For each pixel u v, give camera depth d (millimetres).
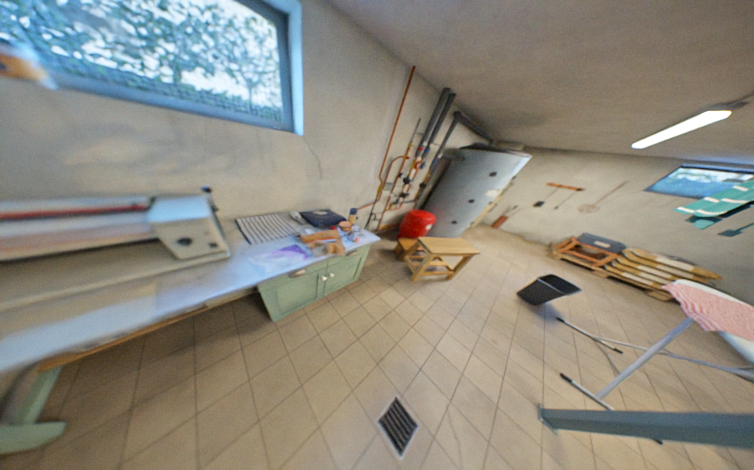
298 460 647
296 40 739
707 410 1039
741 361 1432
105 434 631
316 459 655
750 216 1922
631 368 977
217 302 997
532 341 1284
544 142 2527
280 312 998
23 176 542
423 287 1636
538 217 3244
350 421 760
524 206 3346
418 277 1642
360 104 1059
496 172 1791
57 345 381
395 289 1552
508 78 1017
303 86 826
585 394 1012
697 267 1921
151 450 616
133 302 492
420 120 1463
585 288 2085
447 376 982
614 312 1753
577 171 2727
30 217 500
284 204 1203
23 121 487
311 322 1145
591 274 2454
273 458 642
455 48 837
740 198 1199
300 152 1029
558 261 2682
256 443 666
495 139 2921
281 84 866
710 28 539
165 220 521
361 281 1575
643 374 1186
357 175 1457
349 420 762
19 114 478
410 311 1356
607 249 2331
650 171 2275
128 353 850
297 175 1117
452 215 2241
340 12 735
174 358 861
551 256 2725
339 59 843
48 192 589
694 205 1422
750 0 452
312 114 932
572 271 2445
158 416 688
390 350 1062
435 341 1162
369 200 1817
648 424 600
